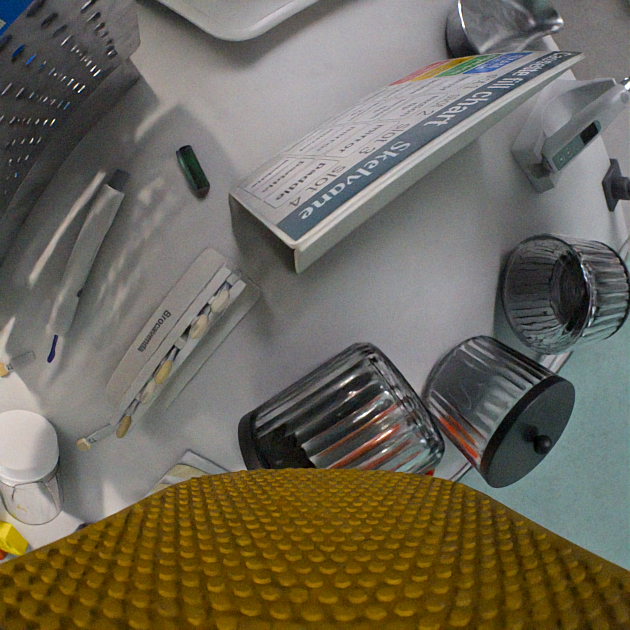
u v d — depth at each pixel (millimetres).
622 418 198
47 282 159
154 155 151
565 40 460
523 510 233
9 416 161
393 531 52
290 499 76
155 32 117
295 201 90
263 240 184
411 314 224
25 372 173
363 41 146
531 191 210
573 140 153
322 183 88
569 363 297
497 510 53
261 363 212
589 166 215
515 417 154
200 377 206
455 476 314
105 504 231
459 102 79
